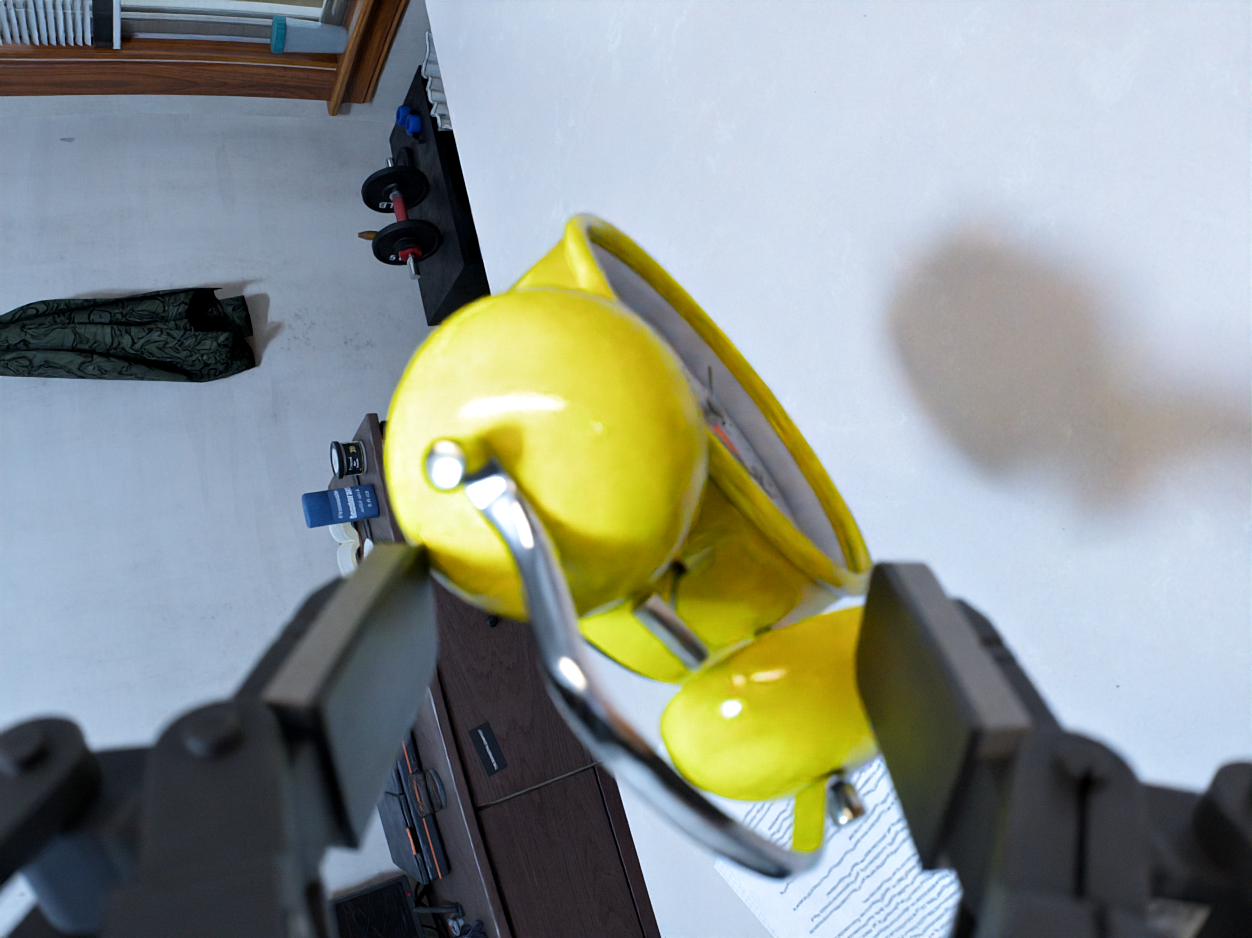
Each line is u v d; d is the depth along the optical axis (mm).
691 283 457
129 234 1549
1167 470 245
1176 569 246
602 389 91
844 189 351
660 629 104
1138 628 260
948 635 81
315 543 1587
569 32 530
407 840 1230
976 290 302
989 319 299
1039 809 55
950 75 292
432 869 1219
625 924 1203
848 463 374
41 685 1207
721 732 111
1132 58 228
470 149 701
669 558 101
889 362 345
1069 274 266
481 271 1673
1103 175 247
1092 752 59
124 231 1544
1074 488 277
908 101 312
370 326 1815
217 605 1439
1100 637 274
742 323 424
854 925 402
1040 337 281
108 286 1493
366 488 1252
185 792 54
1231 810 52
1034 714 73
